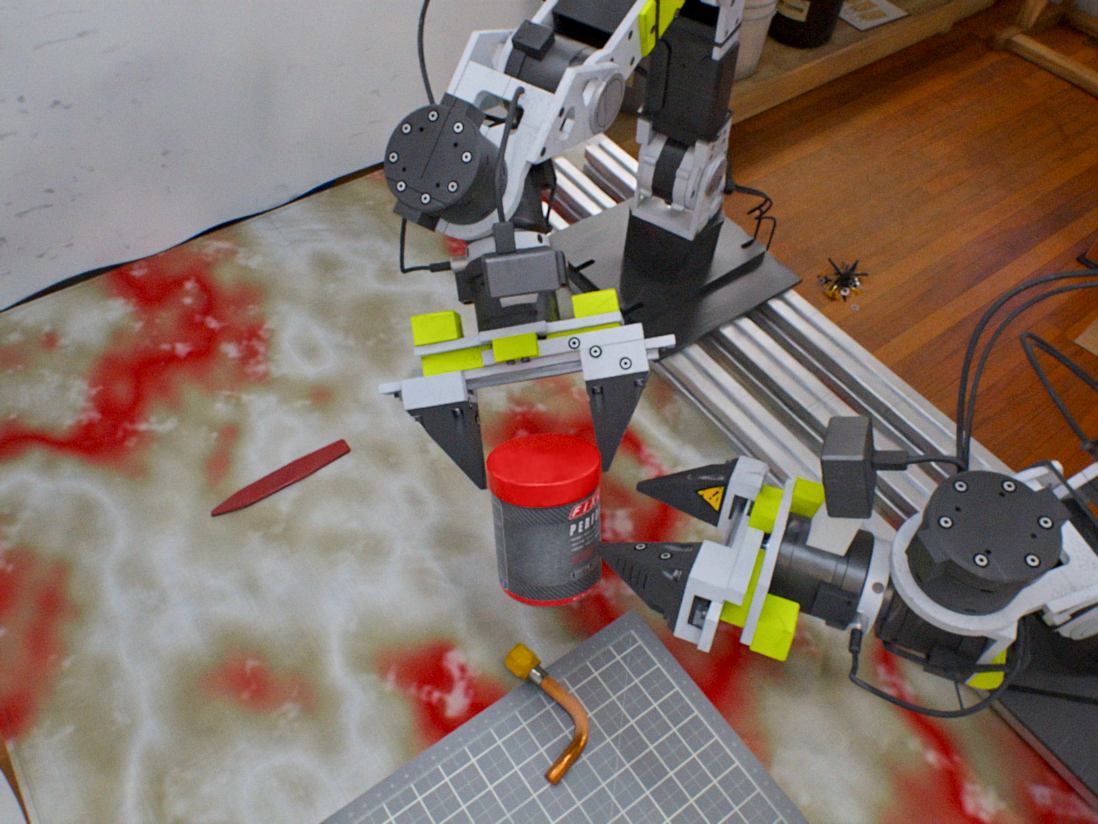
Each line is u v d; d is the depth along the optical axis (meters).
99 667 0.732
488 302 0.558
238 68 0.954
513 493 0.535
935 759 0.713
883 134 2.566
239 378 0.932
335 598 0.780
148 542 0.807
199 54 0.919
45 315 0.977
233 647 0.748
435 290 1.027
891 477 0.838
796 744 0.716
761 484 0.572
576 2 0.574
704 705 0.731
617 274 0.976
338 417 0.905
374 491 0.851
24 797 0.667
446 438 0.574
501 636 0.764
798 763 0.707
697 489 0.578
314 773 0.687
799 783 0.697
